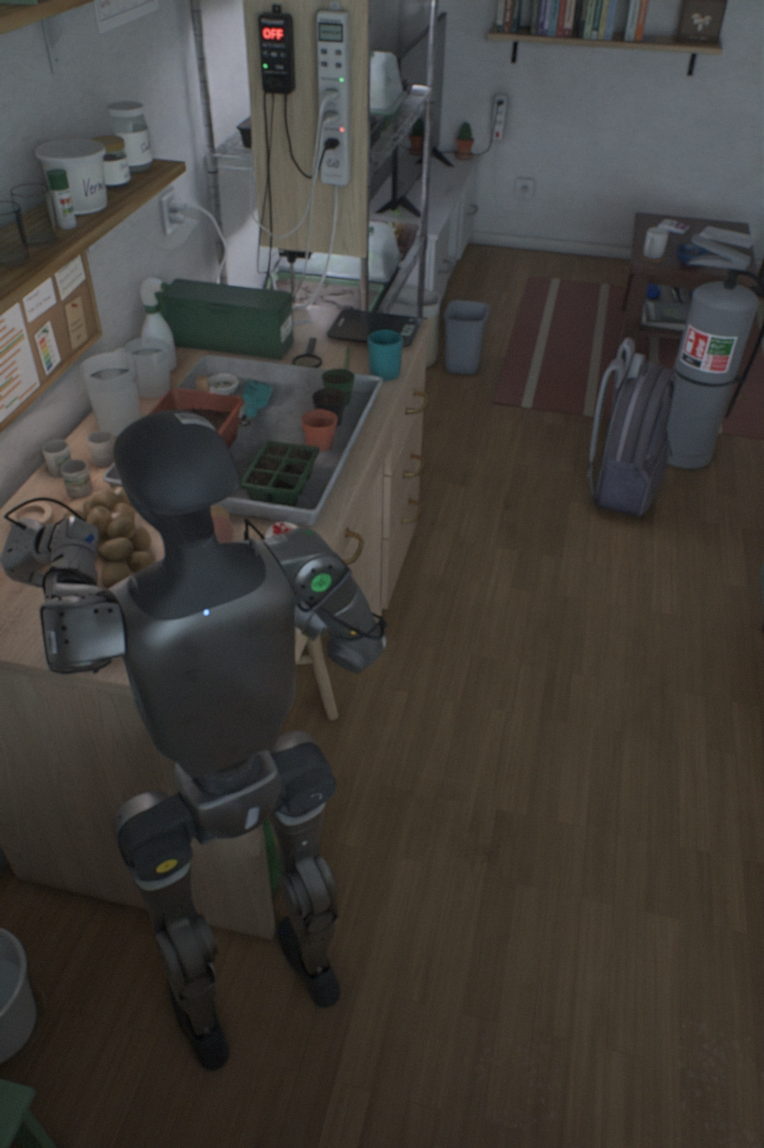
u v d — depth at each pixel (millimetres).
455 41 4230
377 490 2268
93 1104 1648
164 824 1265
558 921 1929
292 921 1677
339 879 1995
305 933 1666
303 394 2091
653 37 3975
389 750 2265
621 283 4442
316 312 2422
